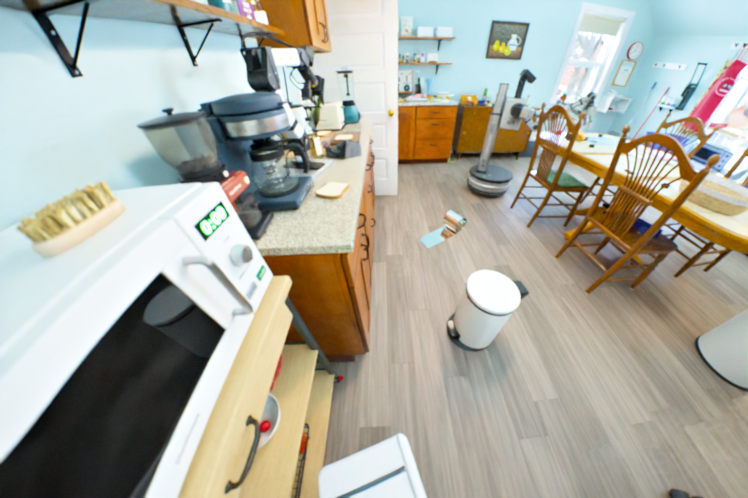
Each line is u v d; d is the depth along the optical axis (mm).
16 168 297
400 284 1584
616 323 1290
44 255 205
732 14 1710
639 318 1306
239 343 390
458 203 2468
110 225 257
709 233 914
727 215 940
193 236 303
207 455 278
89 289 177
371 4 1488
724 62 1957
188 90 688
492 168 2625
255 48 609
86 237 233
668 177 1295
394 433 927
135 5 388
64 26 339
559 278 1592
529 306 1415
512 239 1958
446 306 1434
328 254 595
